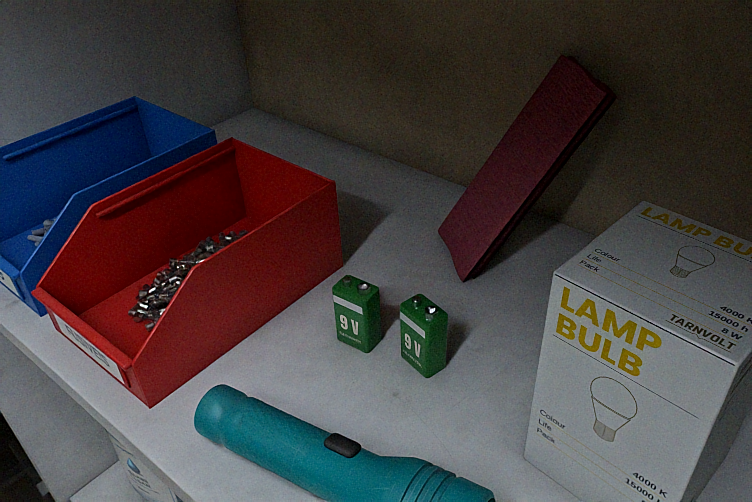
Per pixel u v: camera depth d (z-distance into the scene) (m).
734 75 0.385
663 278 0.262
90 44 0.552
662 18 0.395
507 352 0.409
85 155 0.548
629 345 0.256
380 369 0.401
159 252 0.482
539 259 0.483
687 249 0.277
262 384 0.395
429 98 0.545
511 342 0.416
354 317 0.398
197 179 0.484
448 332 0.425
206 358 0.405
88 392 0.396
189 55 0.630
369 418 0.372
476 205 0.469
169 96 0.629
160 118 0.551
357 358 0.410
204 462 0.353
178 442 0.364
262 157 0.479
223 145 0.491
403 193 0.563
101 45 0.559
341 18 0.565
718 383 0.234
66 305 0.438
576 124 0.401
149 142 0.586
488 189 0.462
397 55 0.545
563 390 0.298
